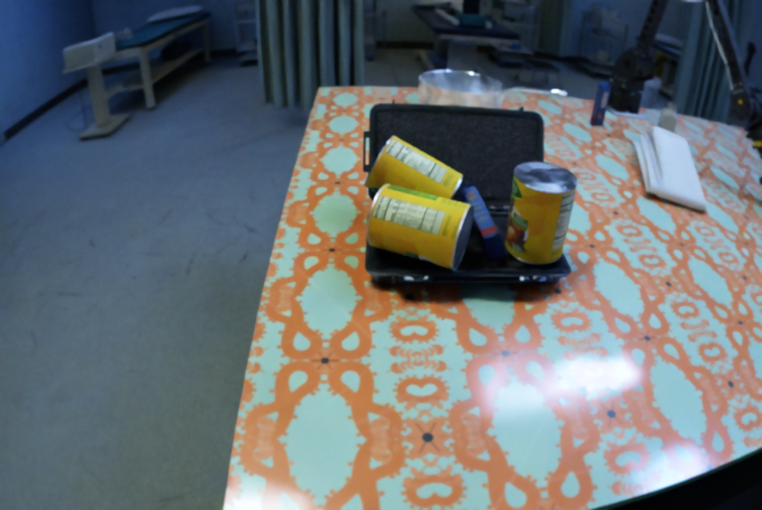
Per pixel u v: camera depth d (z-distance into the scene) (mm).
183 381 1233
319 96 1100
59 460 926
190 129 2923
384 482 323
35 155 2751
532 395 392
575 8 4828
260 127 2898
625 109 1114
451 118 597
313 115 980
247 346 1369
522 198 483
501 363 425
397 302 496
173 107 3387
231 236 1857
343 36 2345
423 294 507
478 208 547
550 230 487
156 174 2352
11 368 1156
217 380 1249
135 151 2647
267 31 2443
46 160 2643
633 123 1072
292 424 365
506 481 321
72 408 1084
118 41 3163
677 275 538
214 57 5037
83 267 1649
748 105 703
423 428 366
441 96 923
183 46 4314
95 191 2206
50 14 3484
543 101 1146
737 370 392
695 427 341
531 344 445
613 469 319
